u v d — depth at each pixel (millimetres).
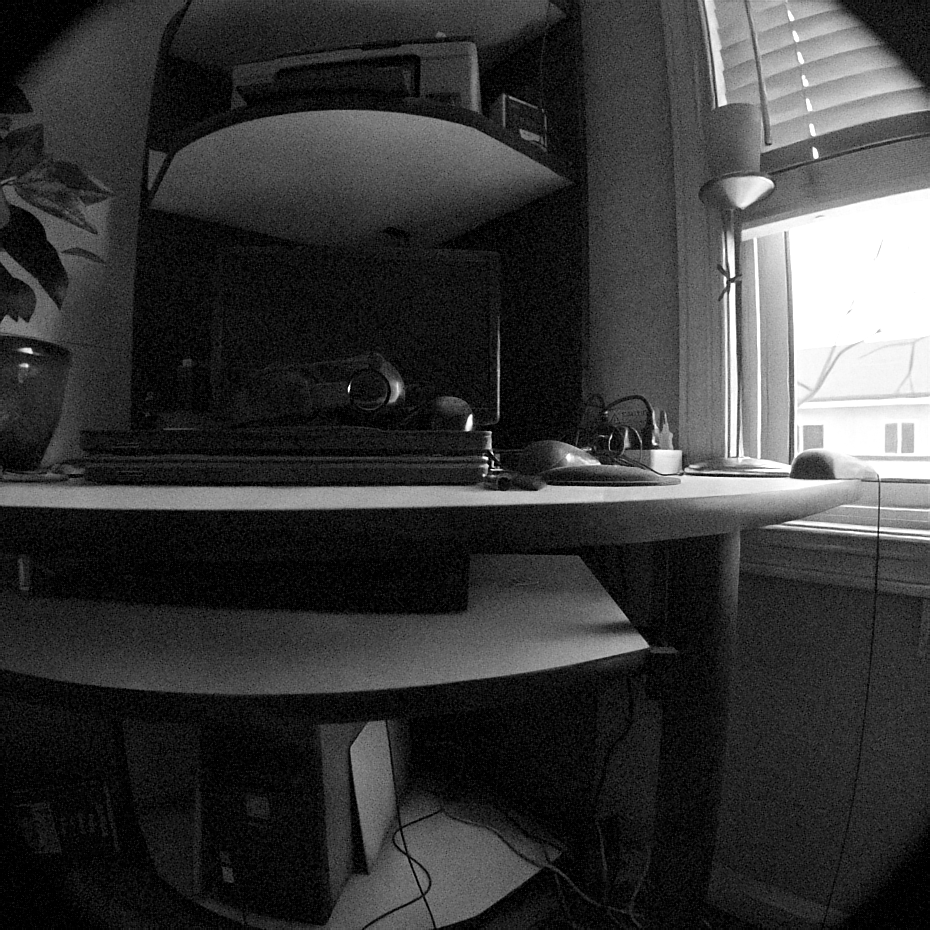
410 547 270
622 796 940
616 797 950
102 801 862
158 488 410
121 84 966
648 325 897
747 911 733
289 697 307
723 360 791
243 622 445
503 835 869
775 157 726
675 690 380
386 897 722
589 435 807
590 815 842
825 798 675
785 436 815
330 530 261
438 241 1181
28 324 896
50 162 710
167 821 857
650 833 886
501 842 851
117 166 981
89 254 823
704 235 803
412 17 908
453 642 405
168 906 753
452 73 776
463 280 862
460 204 998
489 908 703
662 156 862
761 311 834
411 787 1010
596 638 414
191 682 321
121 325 1010
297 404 483
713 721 544
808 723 701
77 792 839
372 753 850
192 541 252
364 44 784
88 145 939
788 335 808
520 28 937
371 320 850
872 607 644
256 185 903
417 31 947
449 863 800
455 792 978
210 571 529
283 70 815
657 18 846
